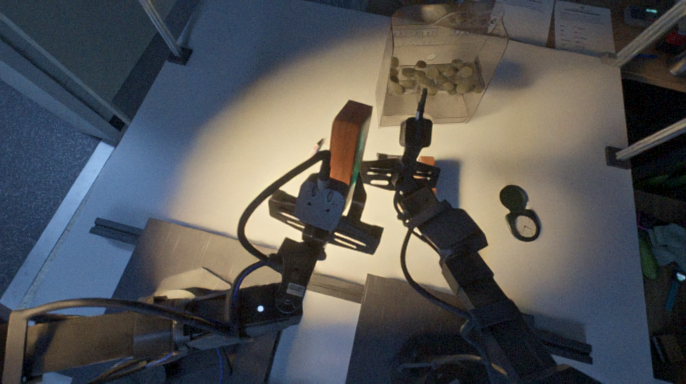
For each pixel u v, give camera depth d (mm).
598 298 722
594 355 679
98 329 271
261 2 1043
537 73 954
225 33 992
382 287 679
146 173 816
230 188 805
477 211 793
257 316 291
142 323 276
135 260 691
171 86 916
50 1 1177
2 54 1157
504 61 969
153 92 907
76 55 1326
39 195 1655
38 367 252
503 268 743
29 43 1246
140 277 679
